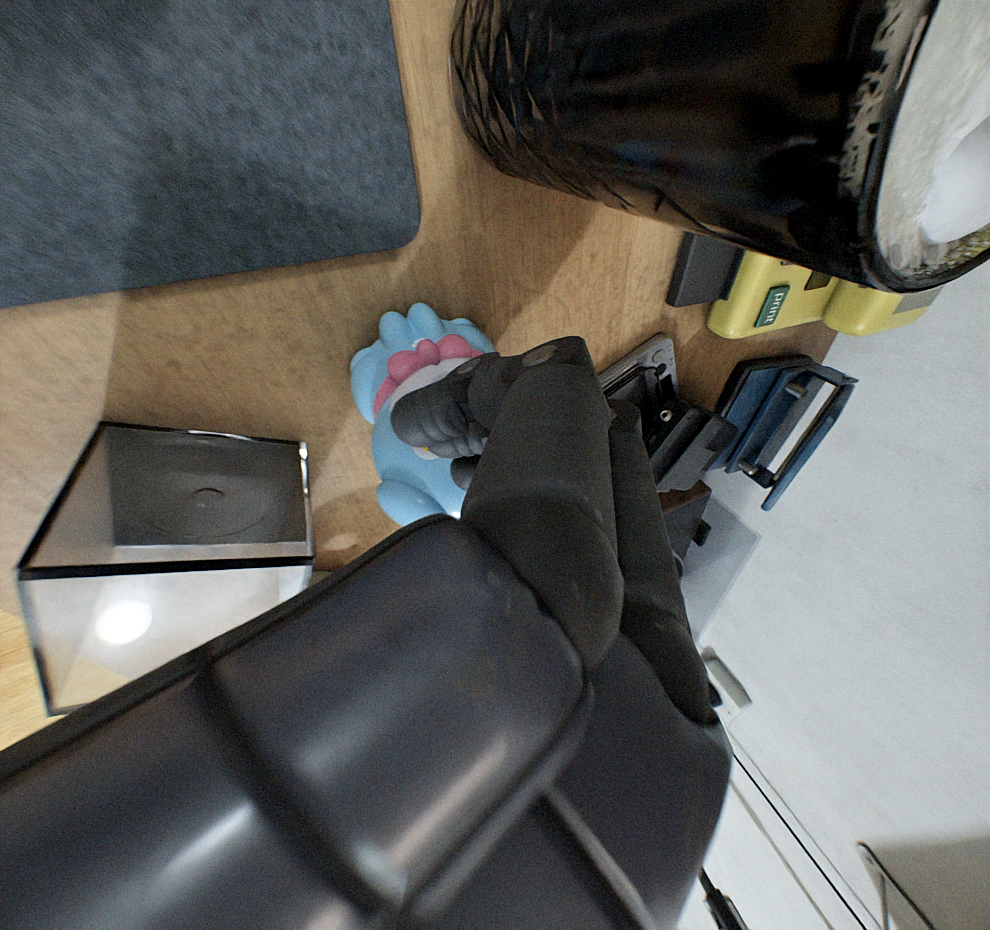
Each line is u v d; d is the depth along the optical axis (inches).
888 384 13.70
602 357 9.91
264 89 4.85
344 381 7.59
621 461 2.46
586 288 8.52
